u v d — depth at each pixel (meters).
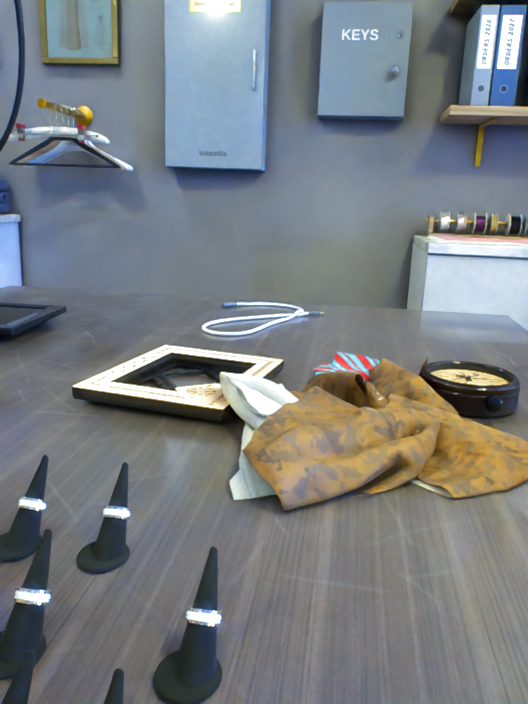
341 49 2.083
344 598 0.417
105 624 0.383
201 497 0.547
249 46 2.106
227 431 0.701
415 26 2.116
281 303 1.541
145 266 2.460
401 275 2.332
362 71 2.092
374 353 1.079
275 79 2.219
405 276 2.331
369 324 1.325
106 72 2.293
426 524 0.516
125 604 0.402
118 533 0.454
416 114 2.185
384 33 2.053
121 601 0.405
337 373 0.795
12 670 0.339
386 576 0.443
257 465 0.546
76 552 0.458
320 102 2.134
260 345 1.105
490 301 1.876
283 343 1.126
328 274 2.369
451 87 2.148
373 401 0.741
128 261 2.464
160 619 0.390
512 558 0.471
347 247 2.334
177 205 2.381
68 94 2.332
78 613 0.392
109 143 2.357
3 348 1.019
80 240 2.469
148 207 2.398
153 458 0.623
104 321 1.255
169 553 0.461
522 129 2.151
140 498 0.541
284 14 2.162
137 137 2.337
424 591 0.427
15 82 2.347
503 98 1.919
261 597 0.414
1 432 0.674
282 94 2.229
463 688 0.343
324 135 2.244
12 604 0.398
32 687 0.333
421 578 0.442
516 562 0.466
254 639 0.375
